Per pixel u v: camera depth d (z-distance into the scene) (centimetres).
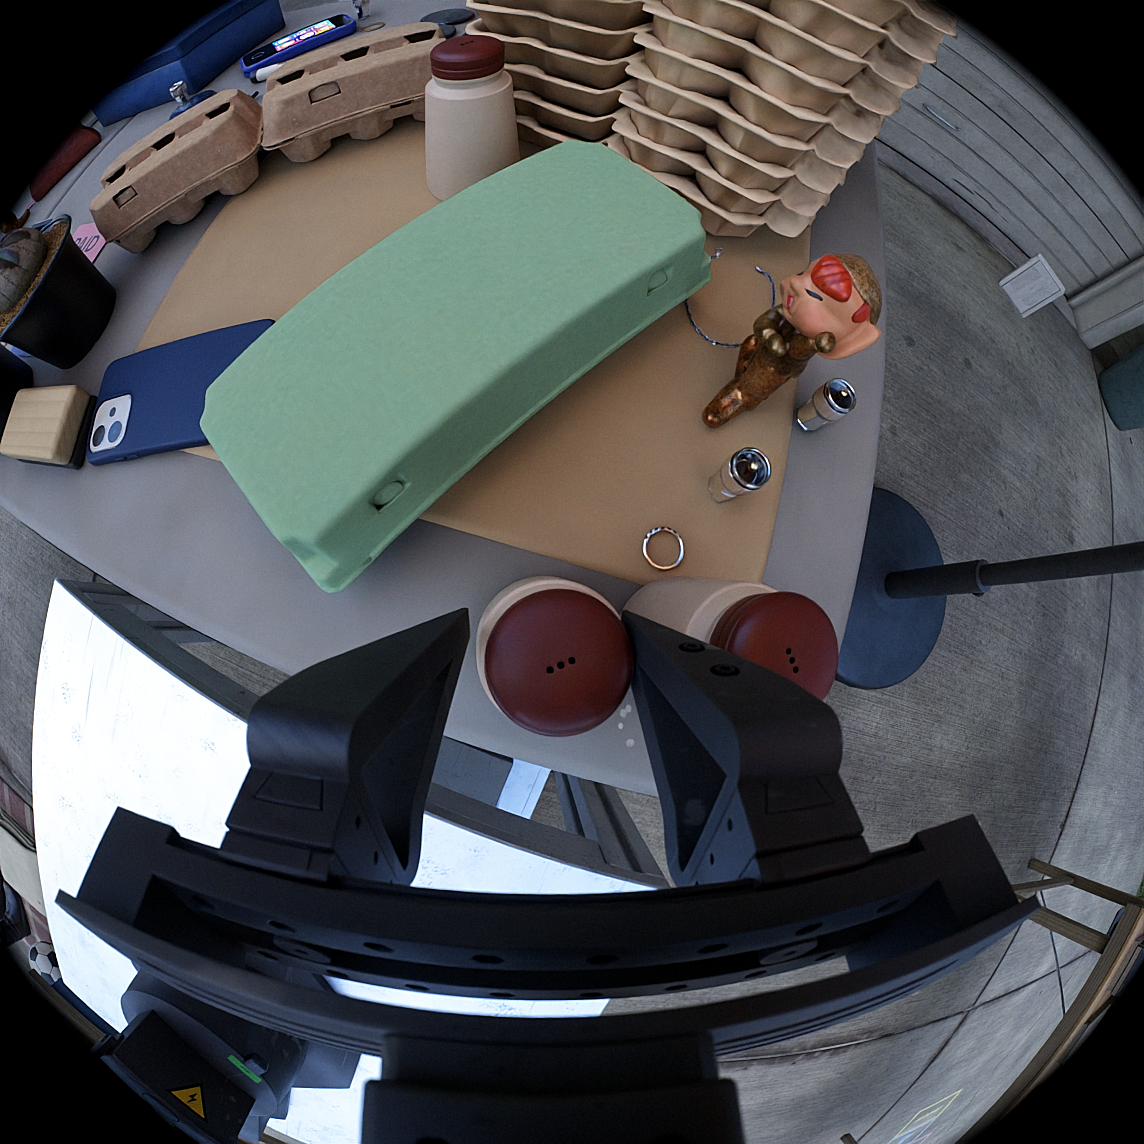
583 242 17.2
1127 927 34.0
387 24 25.4
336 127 20.9
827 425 25.8
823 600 25.0
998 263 128.2
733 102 16.2
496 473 23.4
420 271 16.4
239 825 5.6
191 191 19.1
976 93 71.8
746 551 24.6
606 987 6.3
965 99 78.4
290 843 5.7
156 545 21.0
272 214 22.9
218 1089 11.7
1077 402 128.1
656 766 11.3
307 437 15.5
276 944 5.5
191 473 21.5
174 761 22.5
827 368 26.2
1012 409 119.1
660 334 24.9
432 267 16.4
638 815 96.2
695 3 10.1
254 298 22.5
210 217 22.3
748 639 12.9
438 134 18.8
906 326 114.6
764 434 25.2
